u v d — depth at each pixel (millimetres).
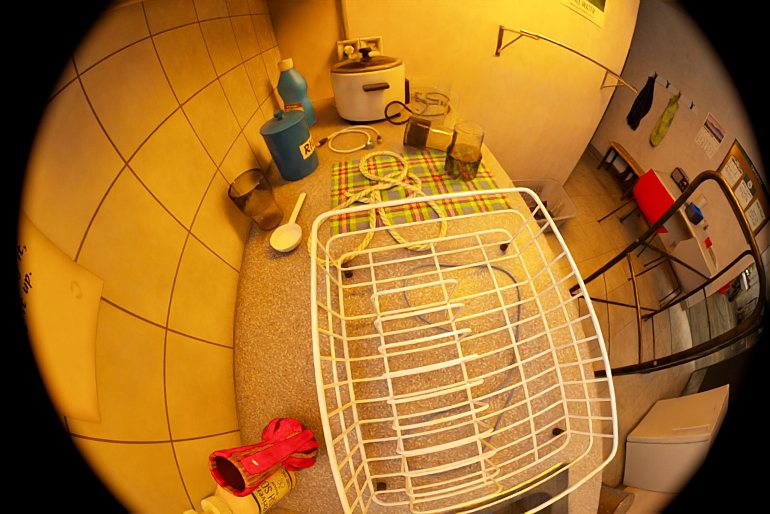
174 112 172
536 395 223
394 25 546
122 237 109
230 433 188
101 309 66
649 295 1071
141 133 119
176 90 160
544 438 197
